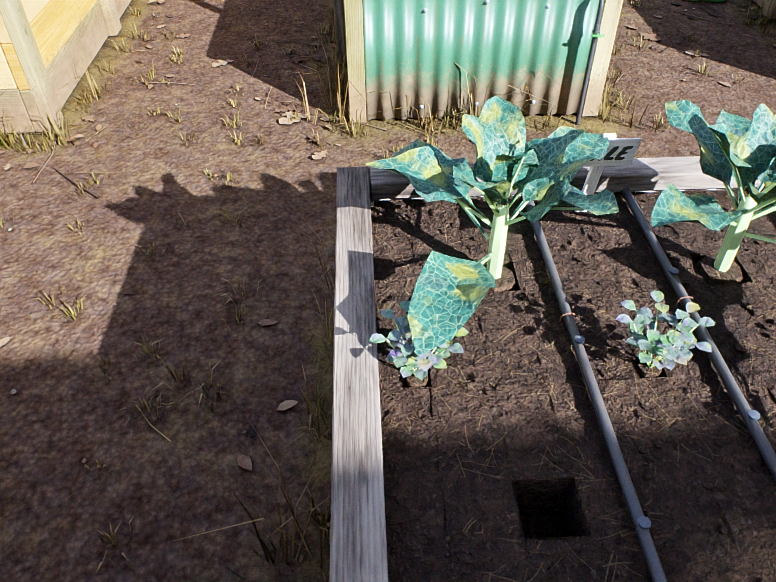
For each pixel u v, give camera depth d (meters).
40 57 2.342
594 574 0.786
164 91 2.696
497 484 0.872
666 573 0.783
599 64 2.372
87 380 1.594
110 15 3.035
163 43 3.048
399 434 0.931
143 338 1.654
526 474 0.883
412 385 0.992
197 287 1.834
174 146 2.381
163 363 1.632
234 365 1.626
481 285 0.953
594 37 2.256
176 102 2.627
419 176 1.046
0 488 1.384
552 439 0.922
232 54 2.952
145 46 3.026
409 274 1.176
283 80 2.764
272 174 2.245
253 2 3.418
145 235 2.006
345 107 2.589
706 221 0.975
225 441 1.466
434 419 0.949
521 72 2.391
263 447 1.454
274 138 2.418
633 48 2.974
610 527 0.826
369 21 2.248
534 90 2.436
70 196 2.157
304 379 1.594
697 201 1.046
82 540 1.299
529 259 1.204
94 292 1.821
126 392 1.567
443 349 0.947
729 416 0.949
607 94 2.651
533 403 0.968
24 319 1.746
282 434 1.478
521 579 0.779
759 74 2.778
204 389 1.560
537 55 2.349
